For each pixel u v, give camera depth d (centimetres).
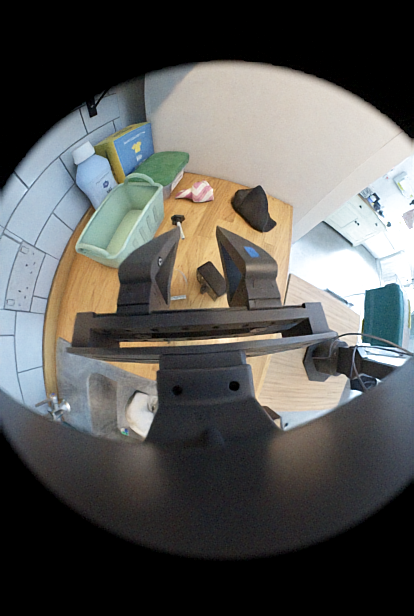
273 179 31.4
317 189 28.7
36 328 15.4
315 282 146.0
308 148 16.4
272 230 36.8
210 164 30.0
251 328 8.5
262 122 12.7
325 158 17.0
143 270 6.4
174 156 23.6
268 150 21.4
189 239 32.2
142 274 6.5
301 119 8.3
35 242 10.2
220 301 32.5
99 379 29.5
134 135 11.9
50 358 19.9
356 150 9.0
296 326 8.9
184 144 22.0
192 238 32.4
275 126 13.0
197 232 32.7
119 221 27.9
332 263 155.8
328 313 47.4
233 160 27.5
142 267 6.4
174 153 23.7
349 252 168.9
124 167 18.7
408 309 68.2
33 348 13.9
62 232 17.6
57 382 20.7
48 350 19.4
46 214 9.7
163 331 7.0
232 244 8.8
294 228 51.1
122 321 6.0
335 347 37.4
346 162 14.5
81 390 23.1
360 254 177.7
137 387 27.0
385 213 85.9
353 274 165.4
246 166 29.0
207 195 30.6
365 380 121.6
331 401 45.8
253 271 7.5
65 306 24.3
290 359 42.8
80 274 25.9
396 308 58.8
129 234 19.9
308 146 15.8
